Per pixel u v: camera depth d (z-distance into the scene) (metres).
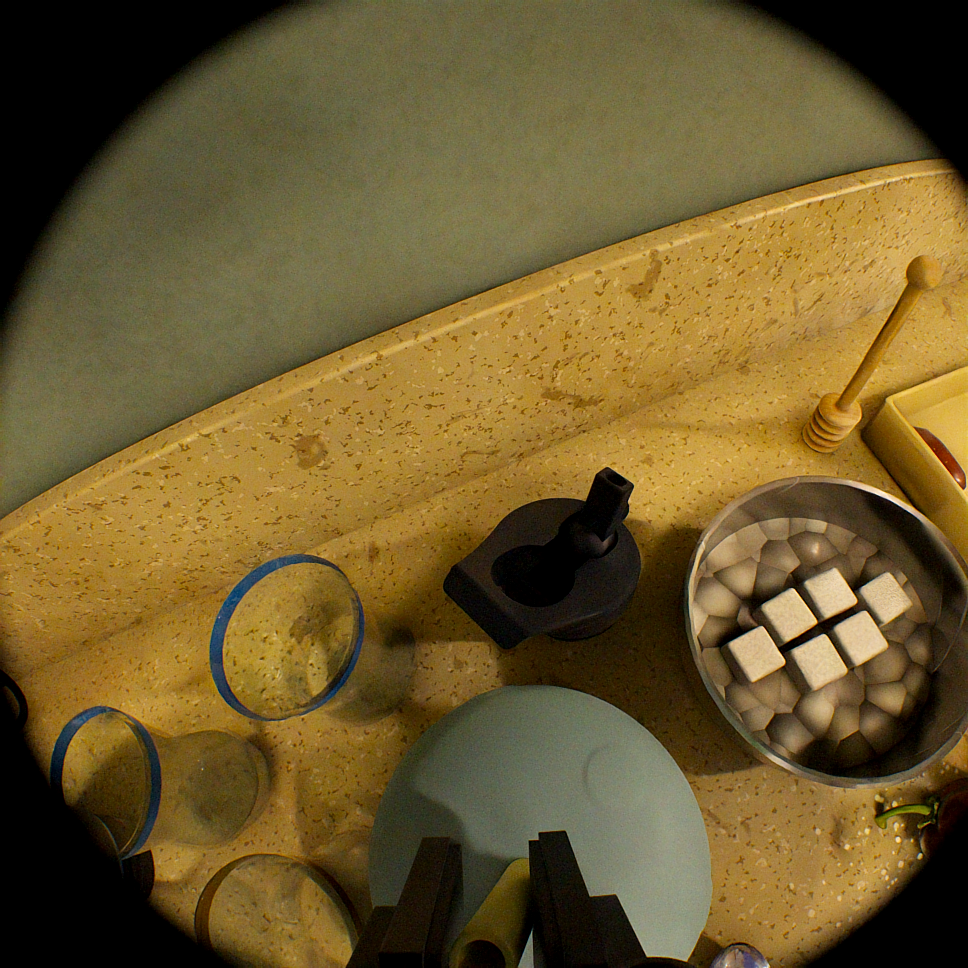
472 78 0.117
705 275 0.194
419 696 0.206
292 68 0.099
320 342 0.167
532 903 0.076
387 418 0.192
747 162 0.170
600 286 0.178
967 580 0.147
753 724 0.162
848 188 0.181
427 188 0.138
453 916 0.065
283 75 0.099
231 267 0.133
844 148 0.177
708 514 0.228
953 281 0.280
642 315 0.200
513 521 0.179
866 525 0.181
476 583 0.144
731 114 0.150
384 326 0.173
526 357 0.194
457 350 0.177
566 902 0.059
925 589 0.168
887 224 0.207
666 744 0.185
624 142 0.148
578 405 0.235
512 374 0.199
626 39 0.120
